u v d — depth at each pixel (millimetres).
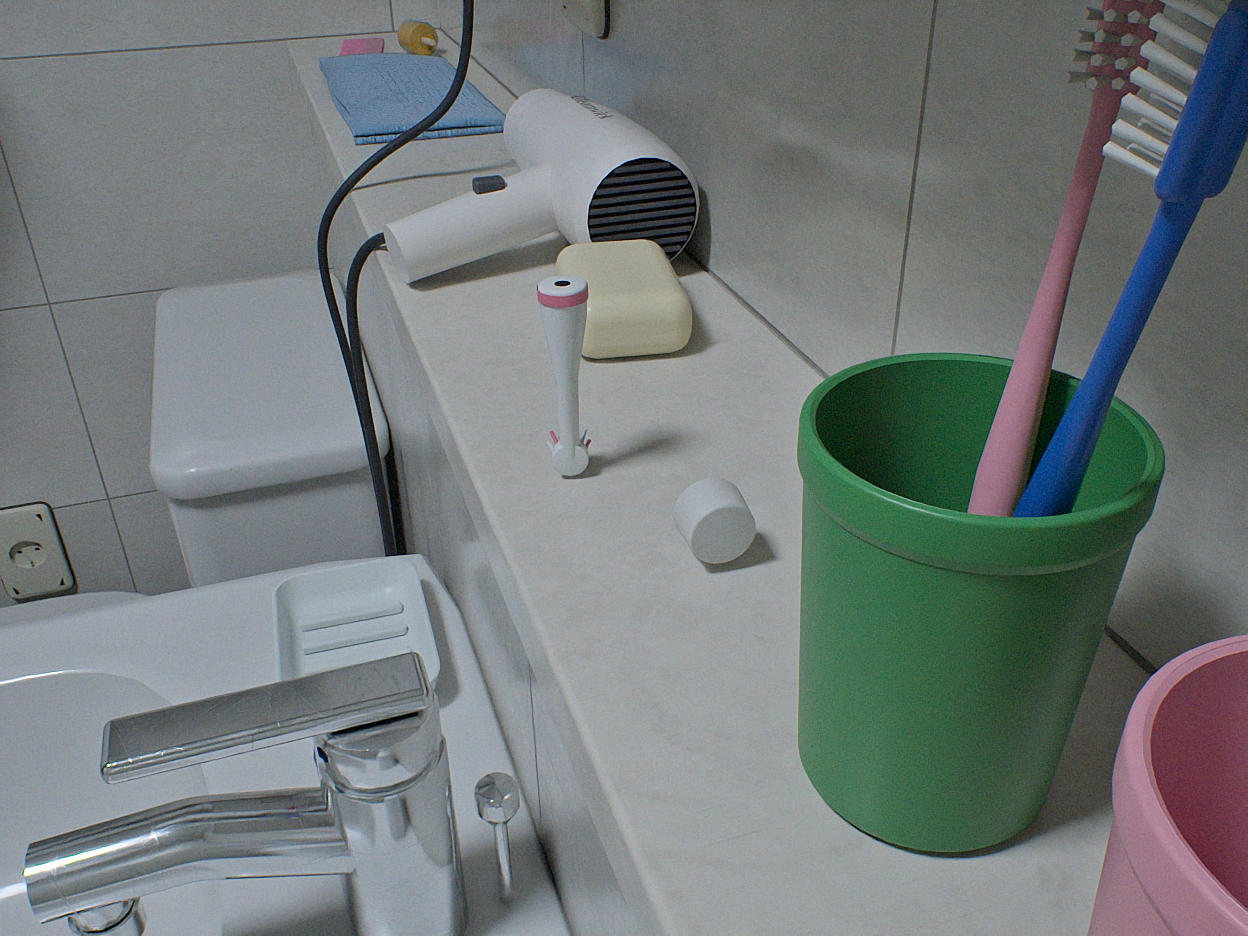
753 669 324
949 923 251
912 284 405
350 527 920
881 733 249
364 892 416
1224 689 181
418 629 608
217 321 1067
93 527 1347
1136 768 156
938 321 393
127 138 1152
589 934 422
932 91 372
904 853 267
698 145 573
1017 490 260
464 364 498
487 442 438
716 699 313
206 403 924
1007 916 252
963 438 278
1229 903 137
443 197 703
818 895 258
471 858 488
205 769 538
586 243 544
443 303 557
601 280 501
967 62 352
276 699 383
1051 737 250
